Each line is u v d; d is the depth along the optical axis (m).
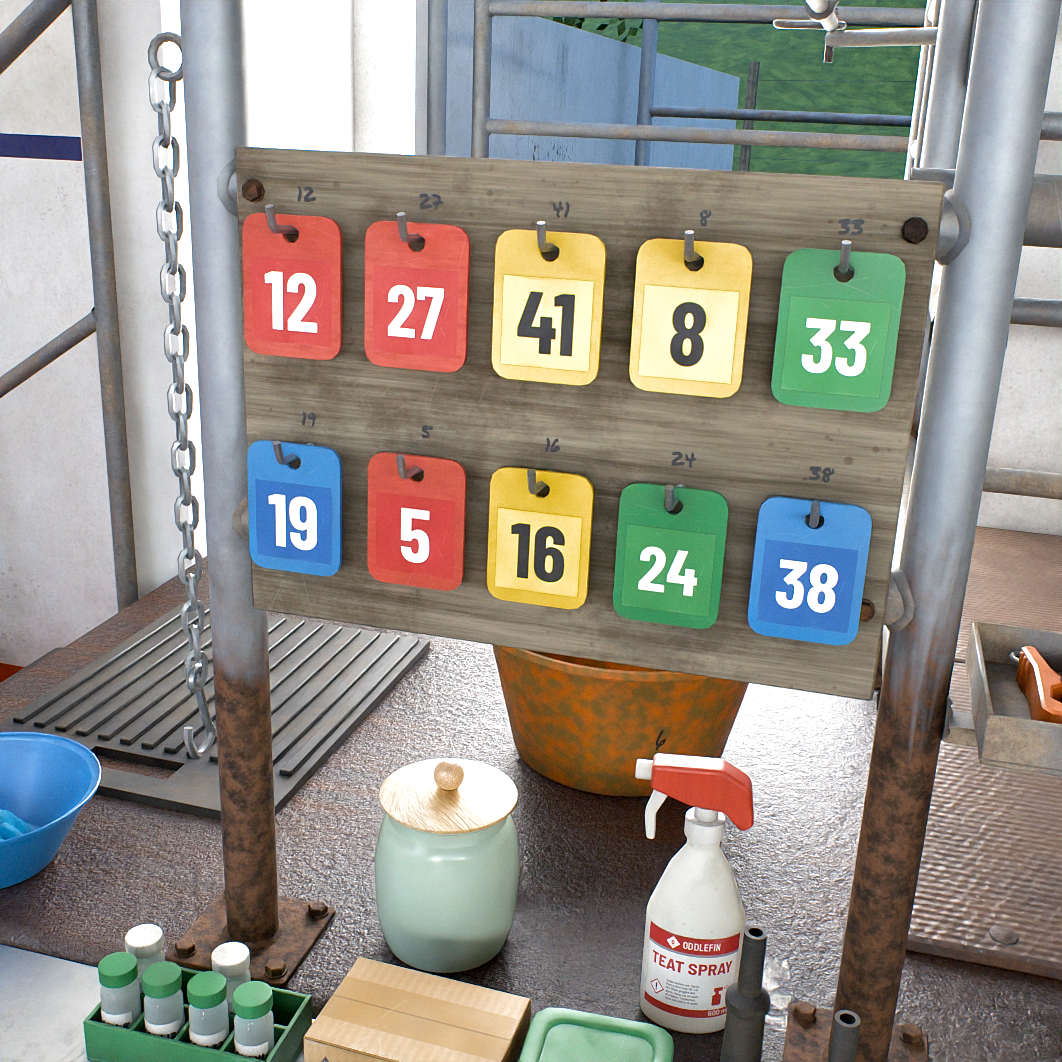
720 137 2.467
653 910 1.032
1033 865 1.276
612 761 1.375
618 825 1.353
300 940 1.138
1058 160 2.144
